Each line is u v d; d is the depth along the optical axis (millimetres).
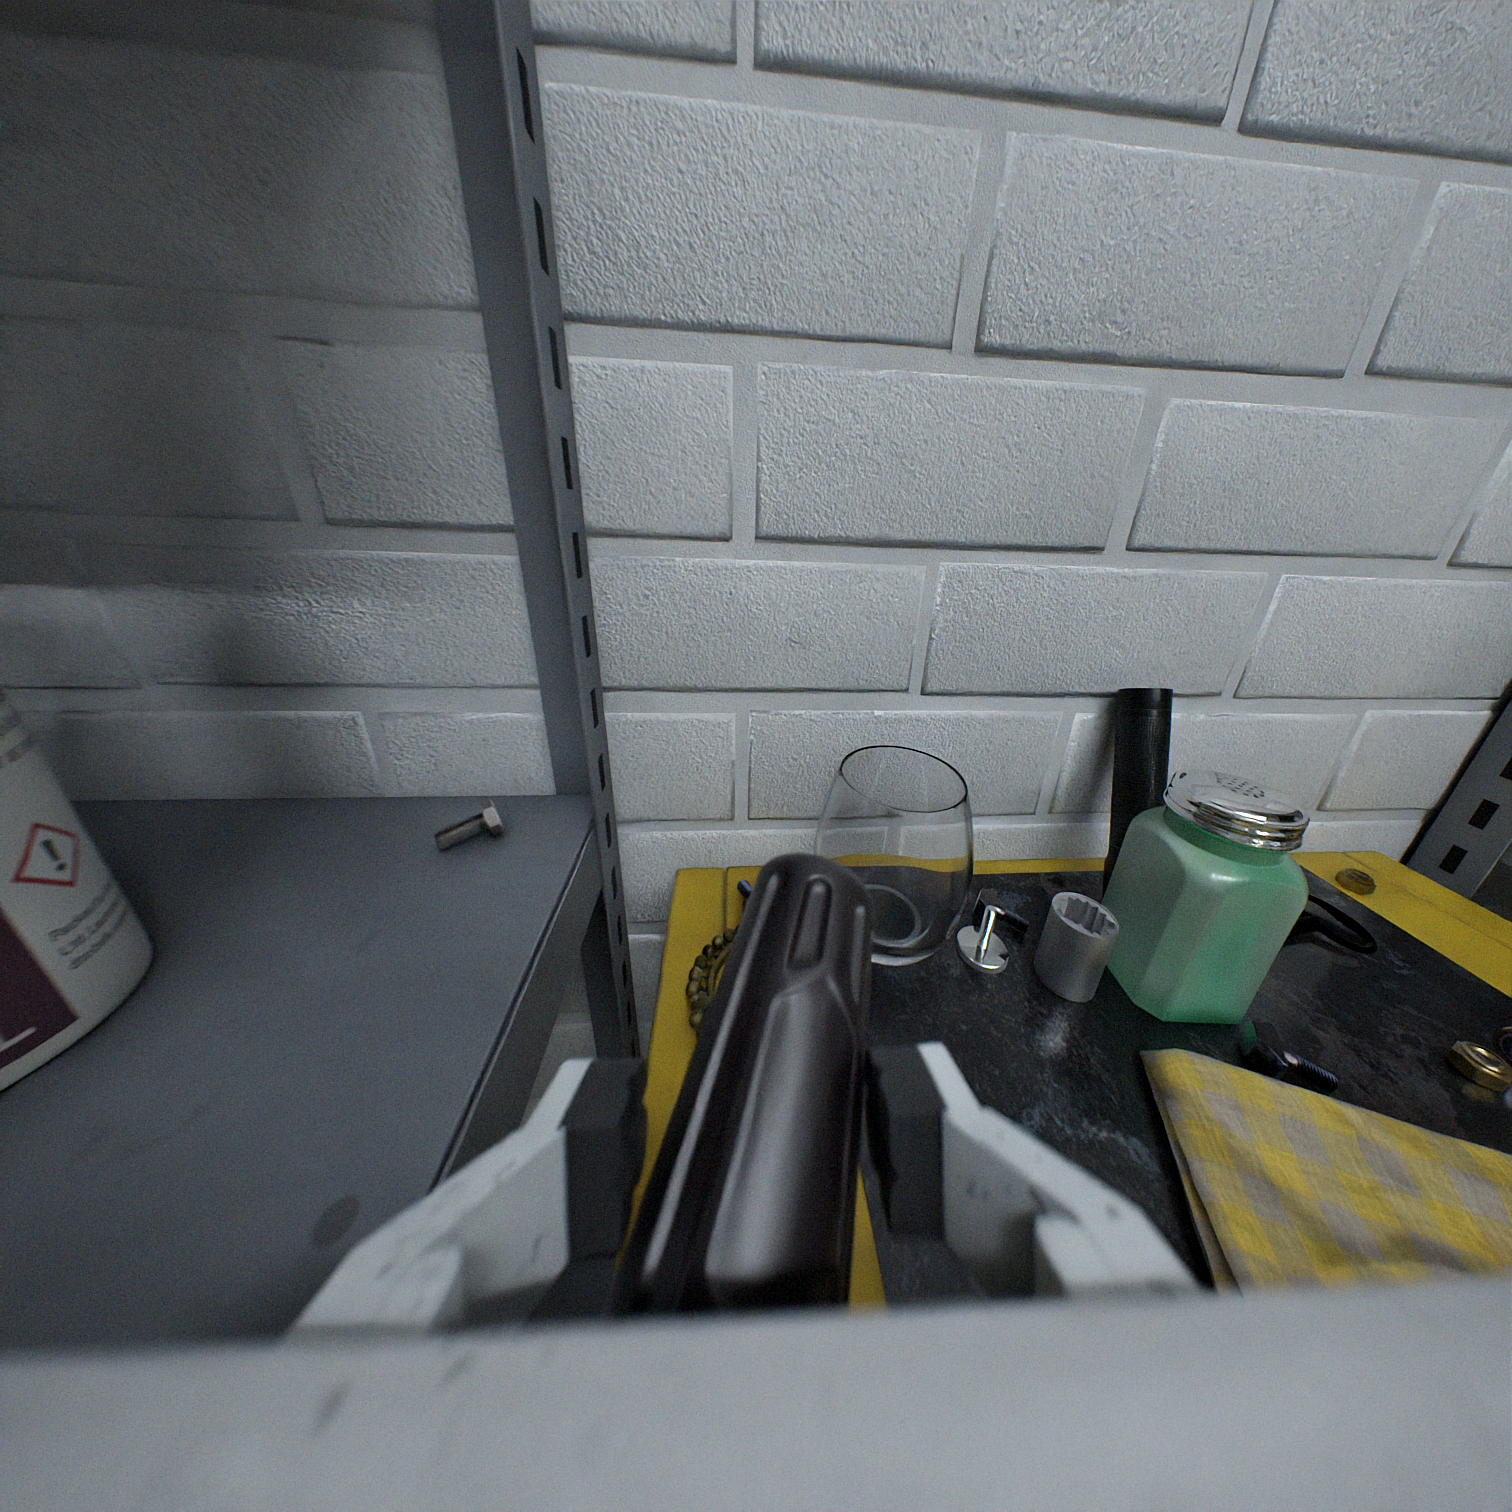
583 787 311
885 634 297
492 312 219
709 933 289
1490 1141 204
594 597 275
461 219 212
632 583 274
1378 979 276
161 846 250
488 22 186
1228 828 217
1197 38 209
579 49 198
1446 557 312
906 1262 165
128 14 185
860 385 247
